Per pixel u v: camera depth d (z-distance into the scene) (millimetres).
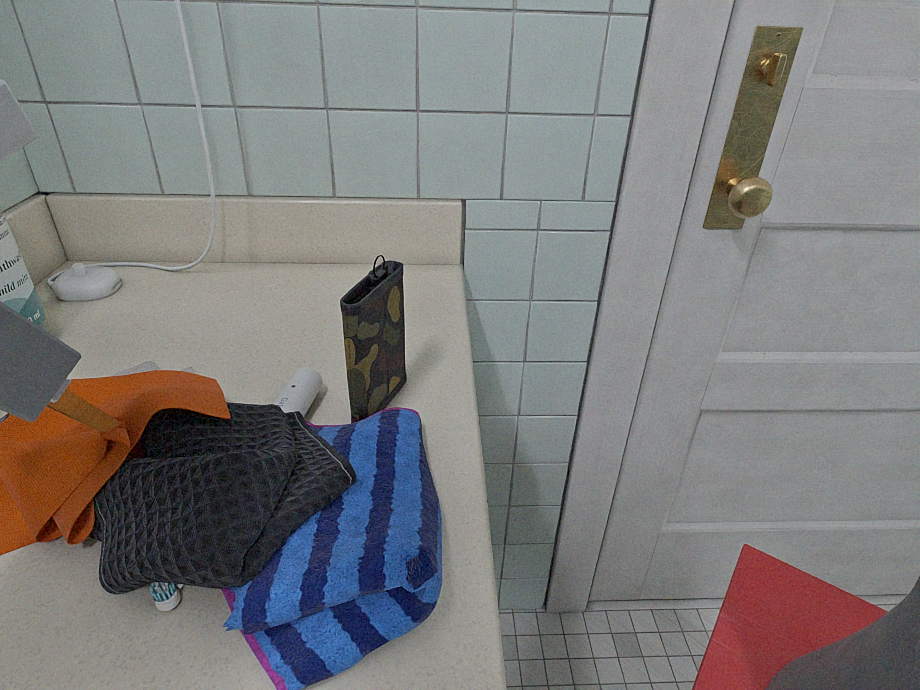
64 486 377
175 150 718
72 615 354
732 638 485
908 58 718
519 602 1256
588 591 1228
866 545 1218
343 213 759
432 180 752
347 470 395
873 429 1055
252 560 348
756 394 983
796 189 791
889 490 1146
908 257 868
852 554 1232
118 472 372
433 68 681
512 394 948
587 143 735
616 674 1158
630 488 1094
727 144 751
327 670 319
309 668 317
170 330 637
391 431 459
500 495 1074
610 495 1071
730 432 1044
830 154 767
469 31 662
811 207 806
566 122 720
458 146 731
